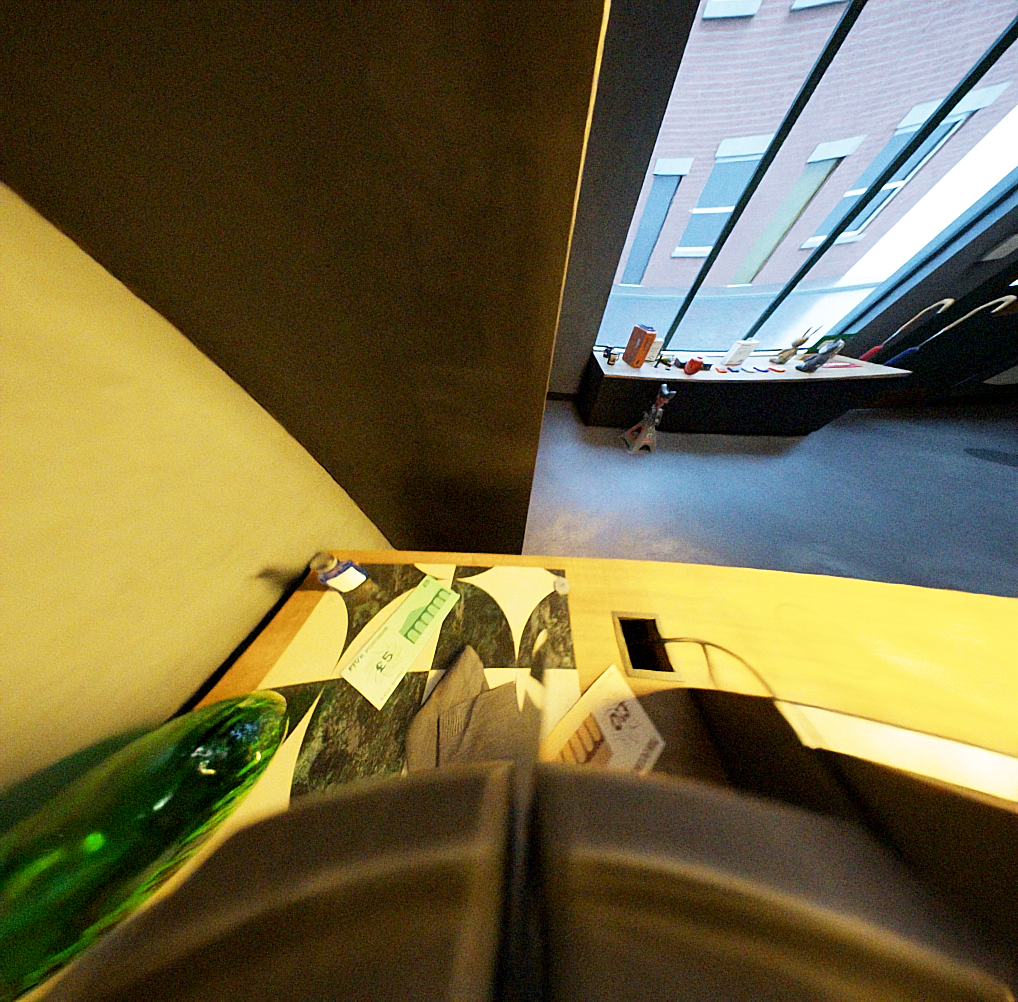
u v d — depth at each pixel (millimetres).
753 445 2426
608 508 1679
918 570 1583
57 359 201
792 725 201
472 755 234
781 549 1581
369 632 292
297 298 213
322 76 153
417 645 285
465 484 389
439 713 247
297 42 150
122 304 222
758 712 219
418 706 254
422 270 193
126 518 220
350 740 240
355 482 387
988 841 155
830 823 192
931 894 174
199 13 151
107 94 170
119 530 218
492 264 189
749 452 2336
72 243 212
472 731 243
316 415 293
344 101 156
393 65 149
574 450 2127
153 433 228
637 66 1523
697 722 272
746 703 227
